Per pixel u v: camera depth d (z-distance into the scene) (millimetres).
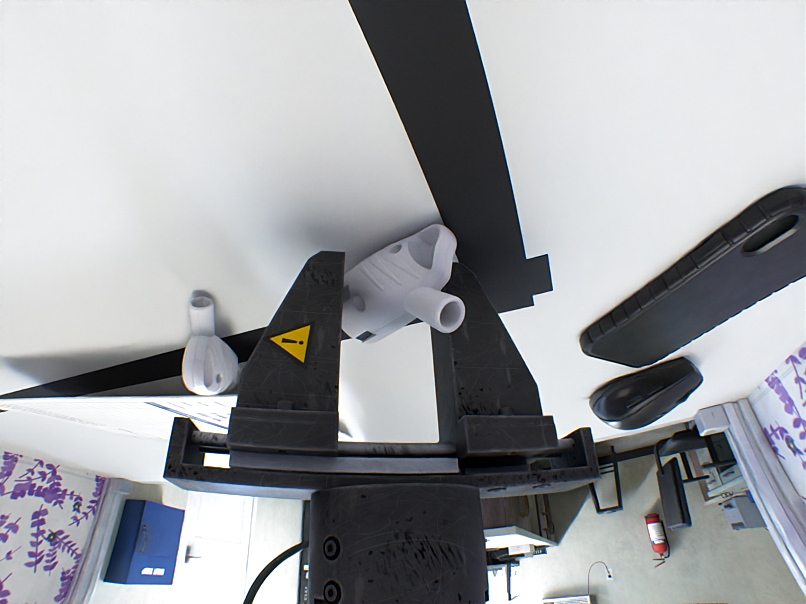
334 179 163
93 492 687
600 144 148
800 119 135
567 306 238
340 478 122
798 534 324
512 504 1790
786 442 340
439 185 166
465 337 160
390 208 176
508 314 244
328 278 165
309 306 156
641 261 205
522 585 3891
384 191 169
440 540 103
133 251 192
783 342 291
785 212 159
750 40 113
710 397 389
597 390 347
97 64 117
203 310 214
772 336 282
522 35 116
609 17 110
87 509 666
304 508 4779
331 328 152
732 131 139
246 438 118
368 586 95
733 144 144
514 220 182
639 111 136
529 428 135
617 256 202
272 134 145
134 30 110
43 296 221
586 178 162
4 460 568
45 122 132
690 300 215
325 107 137
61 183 155
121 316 240
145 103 130
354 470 125
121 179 156
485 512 1707
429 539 102
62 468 646
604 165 157
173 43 114
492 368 154
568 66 124
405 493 108
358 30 116
